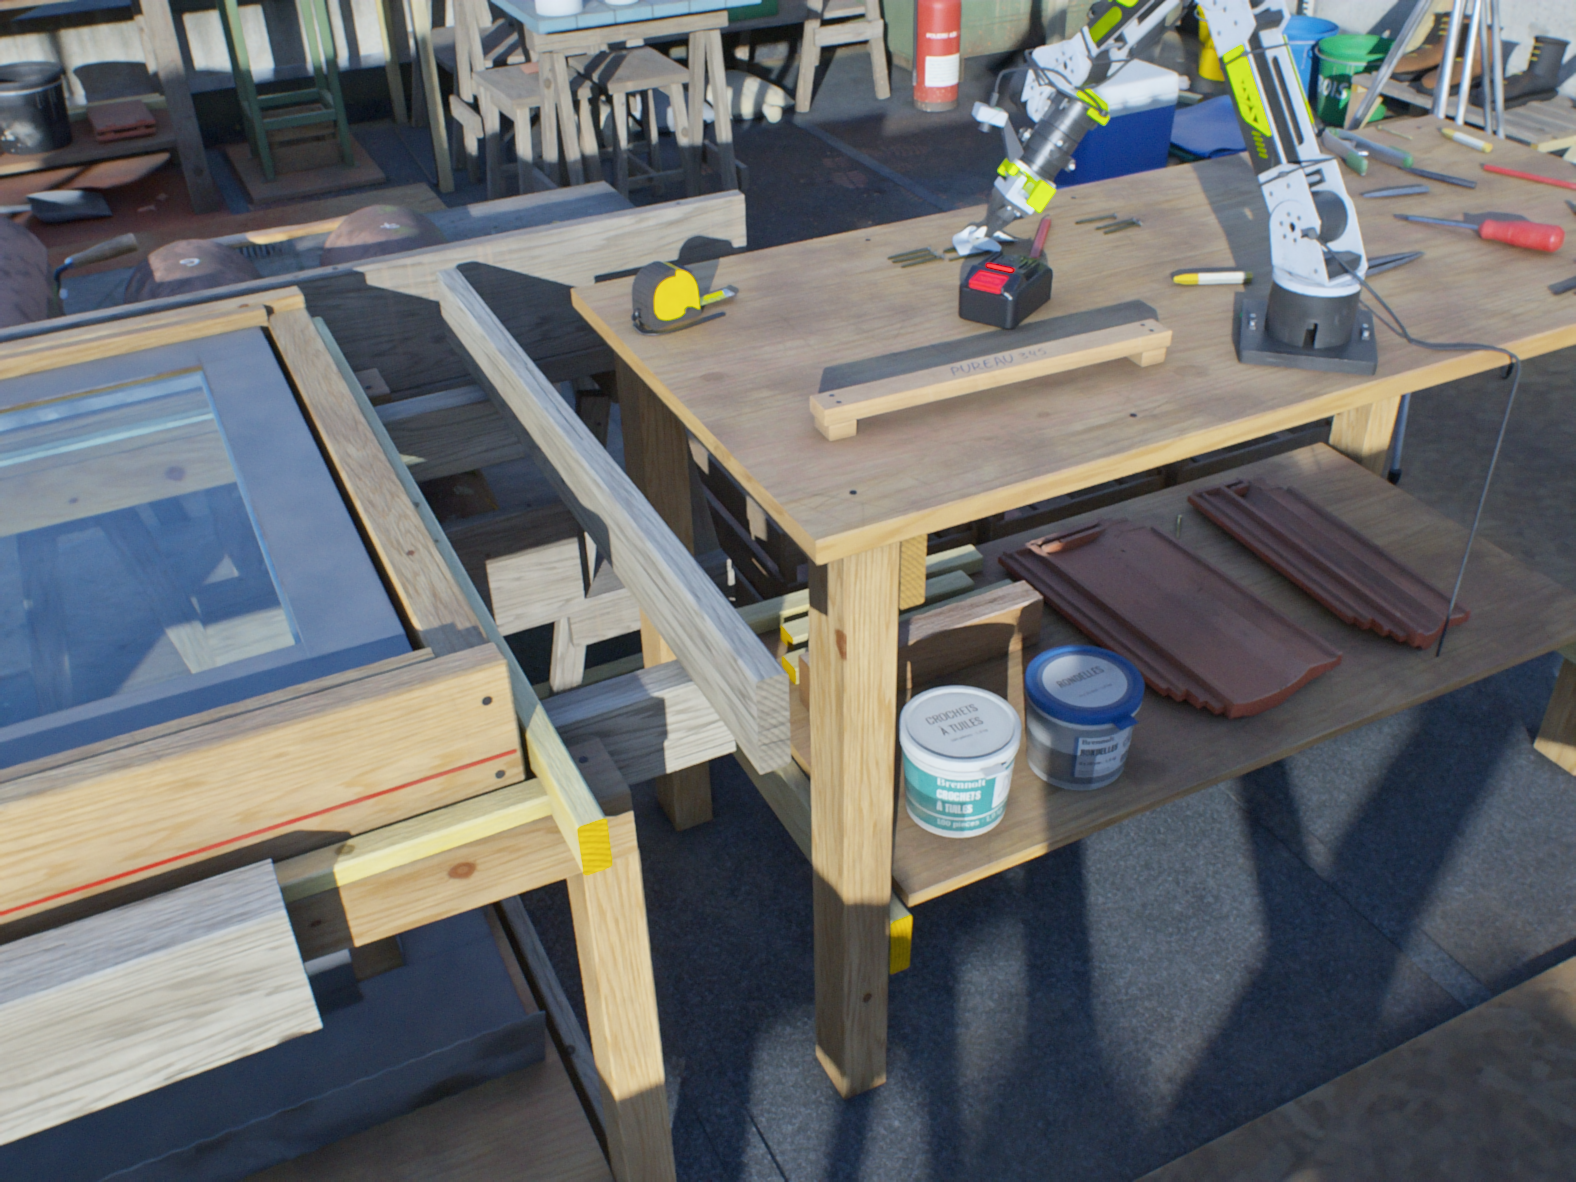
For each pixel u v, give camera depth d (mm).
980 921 2052
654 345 1647
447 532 2013
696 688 1223
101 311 1664
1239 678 1948
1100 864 2138
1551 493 2951
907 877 1702
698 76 3878
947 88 5188
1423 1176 1696
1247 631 2014
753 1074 1849
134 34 4807
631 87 4008
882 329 1668
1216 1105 1794
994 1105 1802
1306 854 2141
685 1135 1777
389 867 1043
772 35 5806
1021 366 1503
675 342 1652
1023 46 5563
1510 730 2362
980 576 2215
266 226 4389
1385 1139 1738
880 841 1586
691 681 1220
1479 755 2314
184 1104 1532
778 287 1776
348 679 1022
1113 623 2065
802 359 1608
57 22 4678
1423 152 2143
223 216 4496
